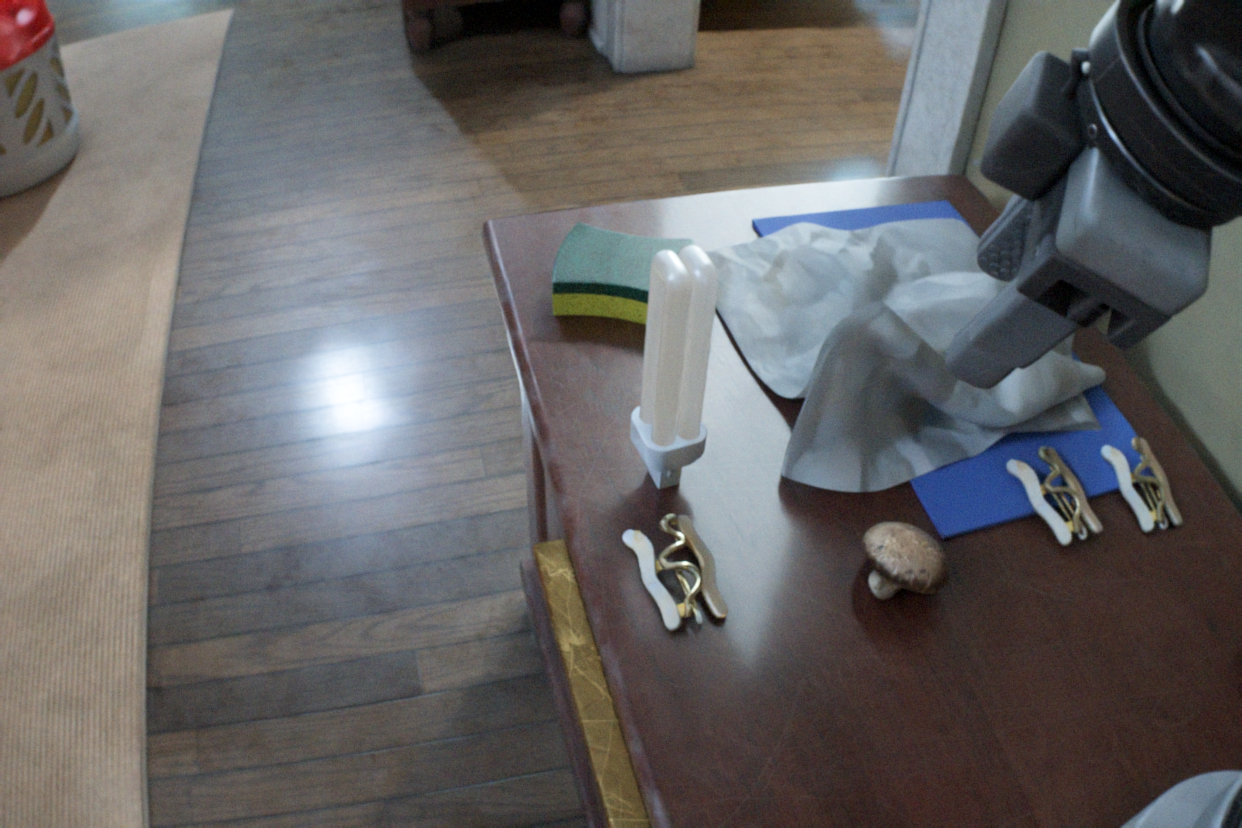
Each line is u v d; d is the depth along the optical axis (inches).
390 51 80.68
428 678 39.04
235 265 58.11
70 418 47.87
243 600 41.02
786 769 16.13
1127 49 6.69
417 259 58.93
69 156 67.10
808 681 17.41
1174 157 6.62
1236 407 22.48
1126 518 20.39
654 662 17.61
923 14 32.67
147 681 37.54
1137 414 22.86
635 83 76.95
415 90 75.14
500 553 43.83
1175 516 20.11
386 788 35.34
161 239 59.69
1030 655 17.83
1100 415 22.54
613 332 24.01
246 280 57.06
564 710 34.79
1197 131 6.52
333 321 54.57
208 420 48.64
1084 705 16.99
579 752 33.60
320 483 46.11
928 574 17.69
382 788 35.32
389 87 75.53
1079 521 19.73
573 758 33.45
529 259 25.97
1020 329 9.60
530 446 31.86
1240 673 17.36
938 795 15.74
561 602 18.91
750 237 27.15
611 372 23.00
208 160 67.30
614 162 67.77
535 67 78.53
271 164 66.78
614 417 21.98
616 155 68.48
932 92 33.67
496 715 38.04
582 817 35.07
